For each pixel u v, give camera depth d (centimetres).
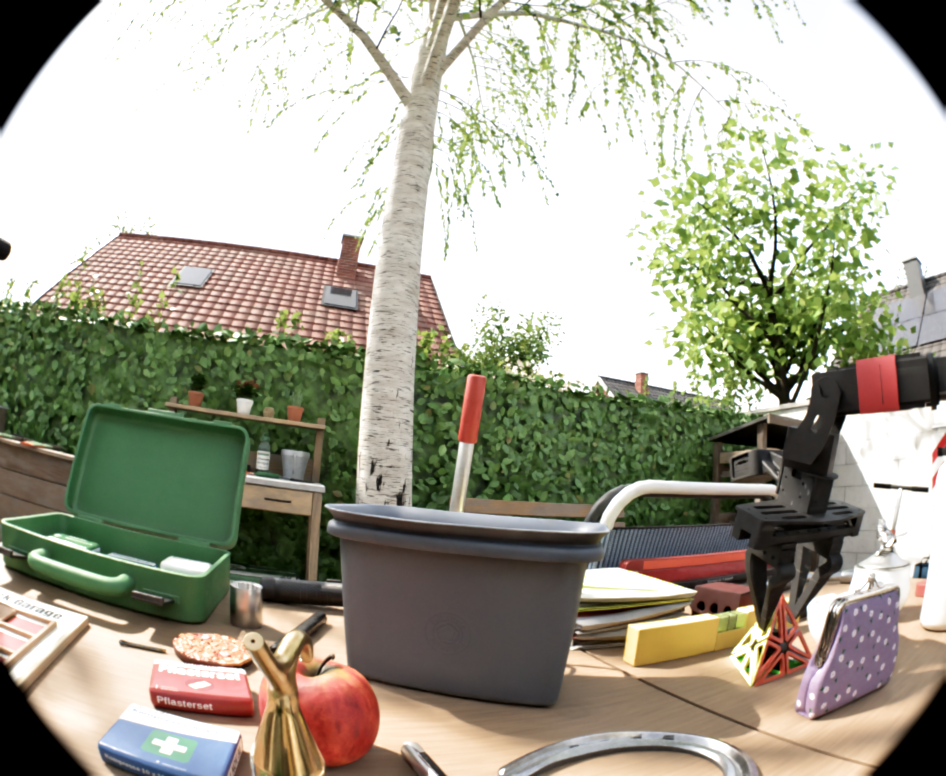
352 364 305.6
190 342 269.0
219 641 32.9
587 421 356.1
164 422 60.0
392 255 253.7
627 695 32.9
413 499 301.3
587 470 349.7
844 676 22.7
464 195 528.5
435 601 33.3
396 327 249.1
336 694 20.2
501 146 443.4
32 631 20.0
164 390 260.5
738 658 38.2
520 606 32.0
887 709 19.4
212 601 41.3
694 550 82.1
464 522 44.4
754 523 33.0
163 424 60.3
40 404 218.7
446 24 243.5
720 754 20.3
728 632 42.7
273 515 275.3
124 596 34.5
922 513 260.6
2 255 39.1
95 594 33.3
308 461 271.5
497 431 323.9
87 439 54.2
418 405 317.0
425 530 33.1
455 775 20.8
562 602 31.4
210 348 271.3
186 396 262.8
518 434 334.5
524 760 22.0
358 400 304.0
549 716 29.4
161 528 53.6
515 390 336.8
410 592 33.8
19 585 27.5
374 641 33.8
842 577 66.0
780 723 23.3
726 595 50.2
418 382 319.1
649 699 31.6
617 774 20.6
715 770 19.2
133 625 31.5
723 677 34.4
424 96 269.2
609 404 367.7
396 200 258.3
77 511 47.4
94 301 336.5
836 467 361.0
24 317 222.2
